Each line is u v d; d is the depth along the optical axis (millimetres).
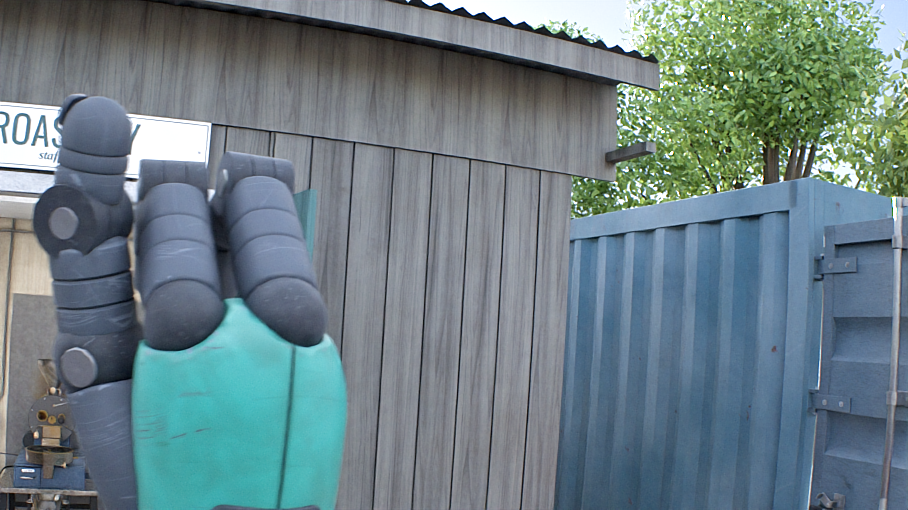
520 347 2884
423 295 2759
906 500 2792
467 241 2815
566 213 2952
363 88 2679
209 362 216
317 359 229
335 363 237
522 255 2888
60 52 2348
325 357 232
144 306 228
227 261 300
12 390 5126
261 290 229
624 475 4583
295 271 235
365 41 2681
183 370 215
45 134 2333
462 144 2800
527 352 2893
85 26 2373
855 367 3120
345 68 2658
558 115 2933
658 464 4314
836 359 3234
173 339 215
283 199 257
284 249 239
